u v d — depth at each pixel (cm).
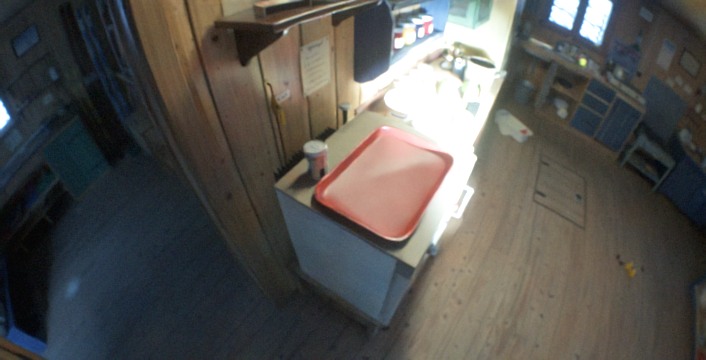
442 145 99.1
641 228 190.3
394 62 103.2
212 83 61.0
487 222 199.7
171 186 222.4
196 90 58.1
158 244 184.8
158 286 163.4
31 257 161.4
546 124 291.4
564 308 152.0
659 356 106.5
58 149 166.9
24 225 153.8
